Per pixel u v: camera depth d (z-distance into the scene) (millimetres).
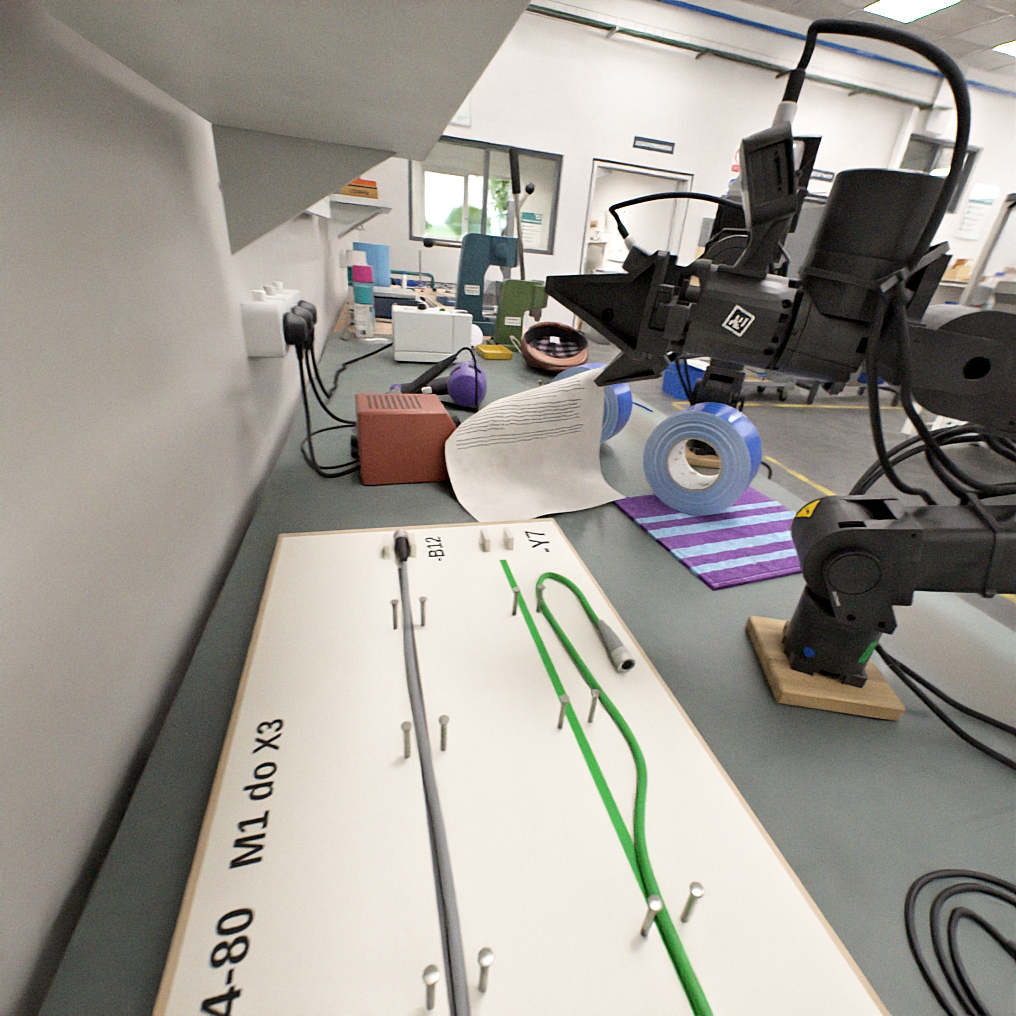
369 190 1571
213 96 362
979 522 341
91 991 214
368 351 1430
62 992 213
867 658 393
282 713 331
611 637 409
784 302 314
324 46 238
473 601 454
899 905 275
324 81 295
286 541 511
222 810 273
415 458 672
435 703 350
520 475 694
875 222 278
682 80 5301
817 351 313
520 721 343
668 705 368
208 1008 204
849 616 366
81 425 289
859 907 272
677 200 6000
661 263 283
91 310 304
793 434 4343
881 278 283
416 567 492
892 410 5593
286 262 972
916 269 277
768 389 5969
